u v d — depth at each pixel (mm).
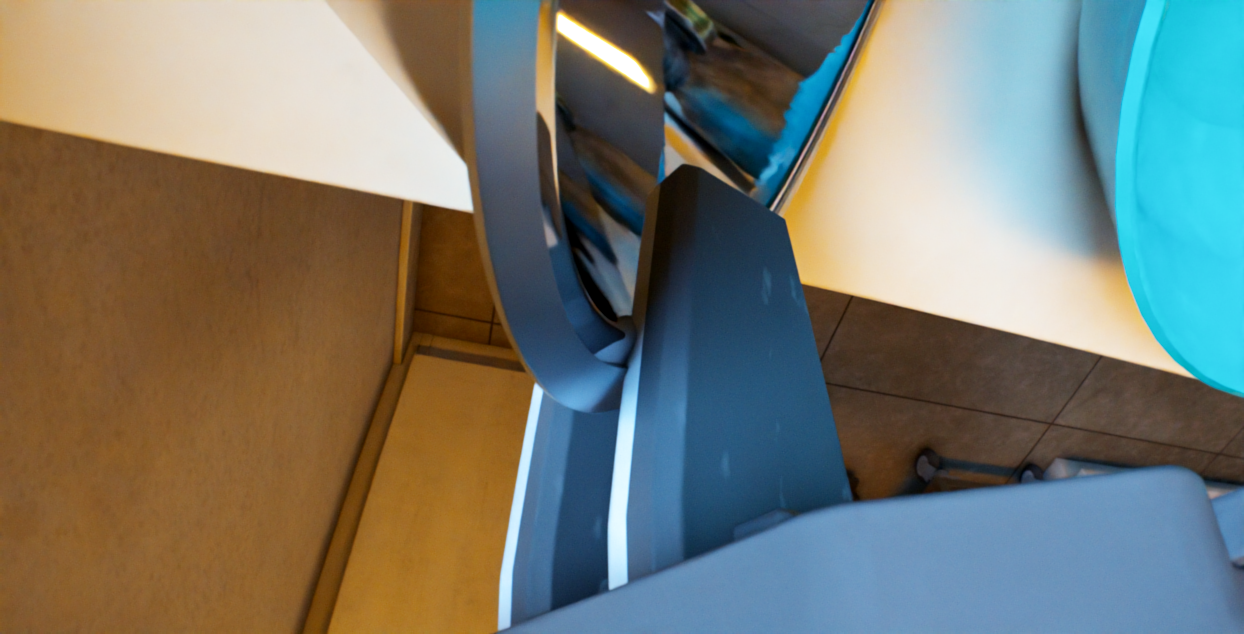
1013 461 1696
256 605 604
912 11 152
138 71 133
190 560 448
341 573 857
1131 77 98
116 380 327
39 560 285
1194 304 150
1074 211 191
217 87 138
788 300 99
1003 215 189
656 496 69
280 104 143
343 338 799
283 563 678
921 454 1609
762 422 83
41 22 124
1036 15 155
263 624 631
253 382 528
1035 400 1571
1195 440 1762
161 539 401
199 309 410
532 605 80
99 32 127
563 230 53
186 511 433
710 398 79
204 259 405
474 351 1251
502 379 1192
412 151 156
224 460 490
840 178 176
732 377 83
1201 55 158
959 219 188
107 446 328
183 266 379
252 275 488
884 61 158
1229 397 1674
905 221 186
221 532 500
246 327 494
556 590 81
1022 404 1573
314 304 659
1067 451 1704
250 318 499
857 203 181
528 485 91
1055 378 1536
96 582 333
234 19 131
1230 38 156
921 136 171
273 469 610
